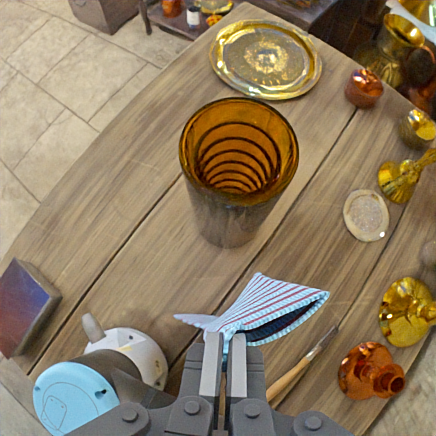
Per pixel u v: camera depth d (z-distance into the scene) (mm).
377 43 1107
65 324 442
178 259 470
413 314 408
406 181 449
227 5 1487
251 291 223
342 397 415
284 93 535
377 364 408
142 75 1560
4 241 1331
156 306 452
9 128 1490
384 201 492
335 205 493
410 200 498
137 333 423
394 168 473
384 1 1072
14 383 1154
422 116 488
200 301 455
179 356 455
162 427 80
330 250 475
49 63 1603
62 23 1698
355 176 506
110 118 1493
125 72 1568
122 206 490
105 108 1509
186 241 477
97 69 1577
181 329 444
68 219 484
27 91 1552
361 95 506
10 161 1439
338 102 543
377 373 354
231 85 536
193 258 471
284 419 84
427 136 480
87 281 459
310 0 930
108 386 251
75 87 1548
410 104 549
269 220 486
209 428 79
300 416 80
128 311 450
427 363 412
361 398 407
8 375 1162
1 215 1364
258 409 82
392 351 432
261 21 585
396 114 541
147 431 77
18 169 1426
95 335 389
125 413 77
